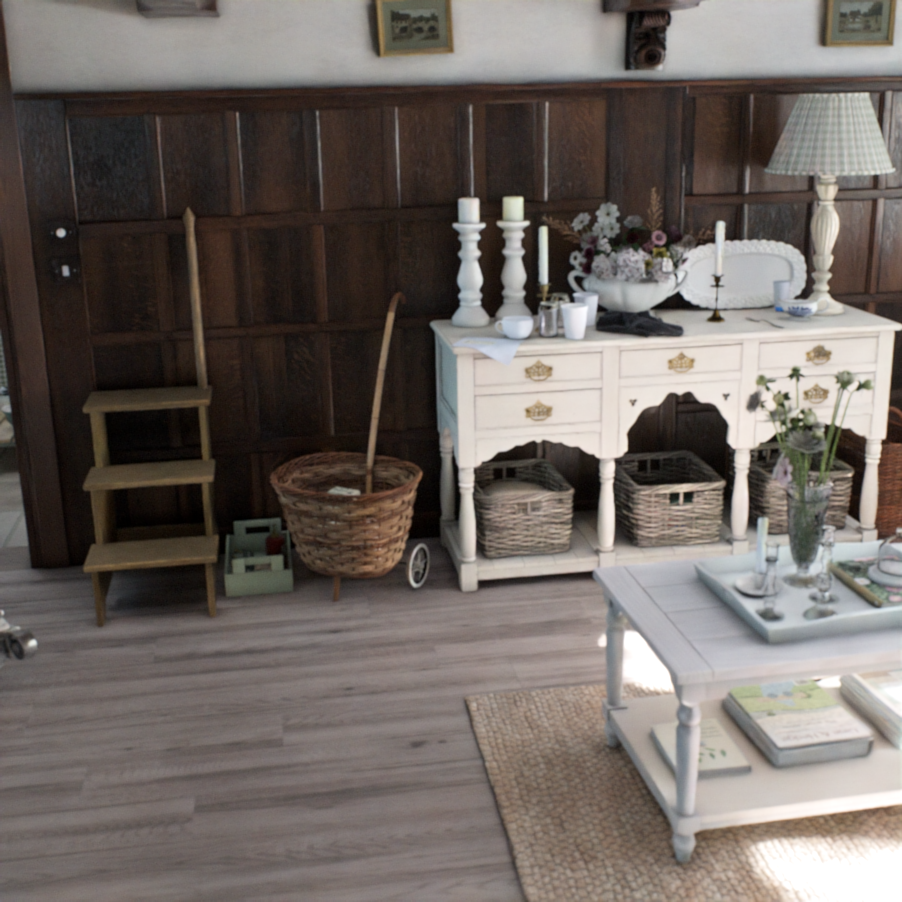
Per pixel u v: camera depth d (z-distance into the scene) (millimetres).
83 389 4266
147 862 2696
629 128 4333
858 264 4632
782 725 2848
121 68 4021
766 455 4741
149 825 2834
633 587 2893
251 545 4496
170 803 2921
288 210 4221
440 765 3061
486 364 3915
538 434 4012
